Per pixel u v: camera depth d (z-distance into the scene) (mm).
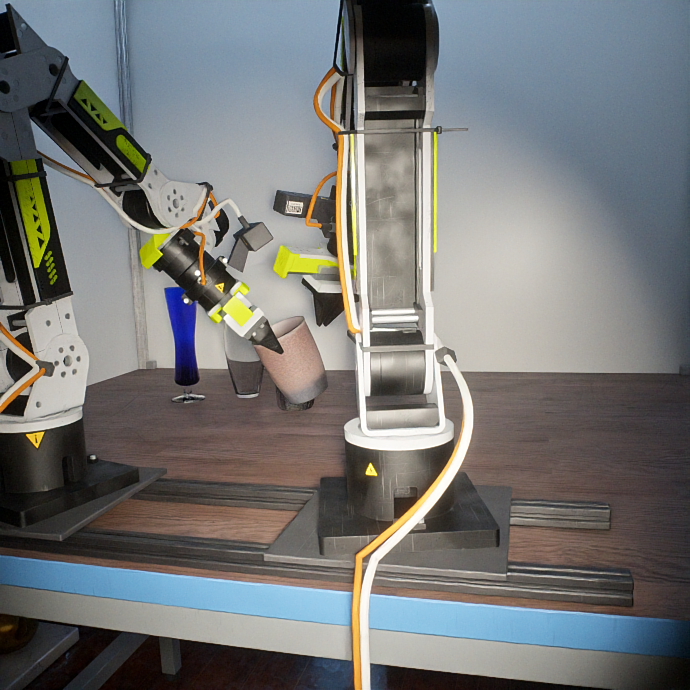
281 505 691
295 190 1464
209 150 1501
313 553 532
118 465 724
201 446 936
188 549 567
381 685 1635
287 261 782
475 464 818
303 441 944
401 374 573
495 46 1321
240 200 1499
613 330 1341
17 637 1724
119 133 731
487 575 489
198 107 1493
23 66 618
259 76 1449
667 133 1266
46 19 1275
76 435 676
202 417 1103
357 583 469
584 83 1290
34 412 643
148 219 810
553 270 1354
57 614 610
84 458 692
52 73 658
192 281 858
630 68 1266
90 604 599
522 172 1342
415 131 522
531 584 500
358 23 499
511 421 1010
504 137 1342
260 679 1674
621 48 1265
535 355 1386
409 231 589
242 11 1438
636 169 1289
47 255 652
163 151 1528
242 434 991
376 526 542
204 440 965
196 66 1481
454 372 538
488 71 1331
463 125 1358
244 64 1453
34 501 622
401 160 572
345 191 588
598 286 1336
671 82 1252
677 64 1245
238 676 1688
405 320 579
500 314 1392
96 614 598
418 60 510
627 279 1321
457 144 1366
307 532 572
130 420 1098
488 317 1399
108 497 670
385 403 1158
